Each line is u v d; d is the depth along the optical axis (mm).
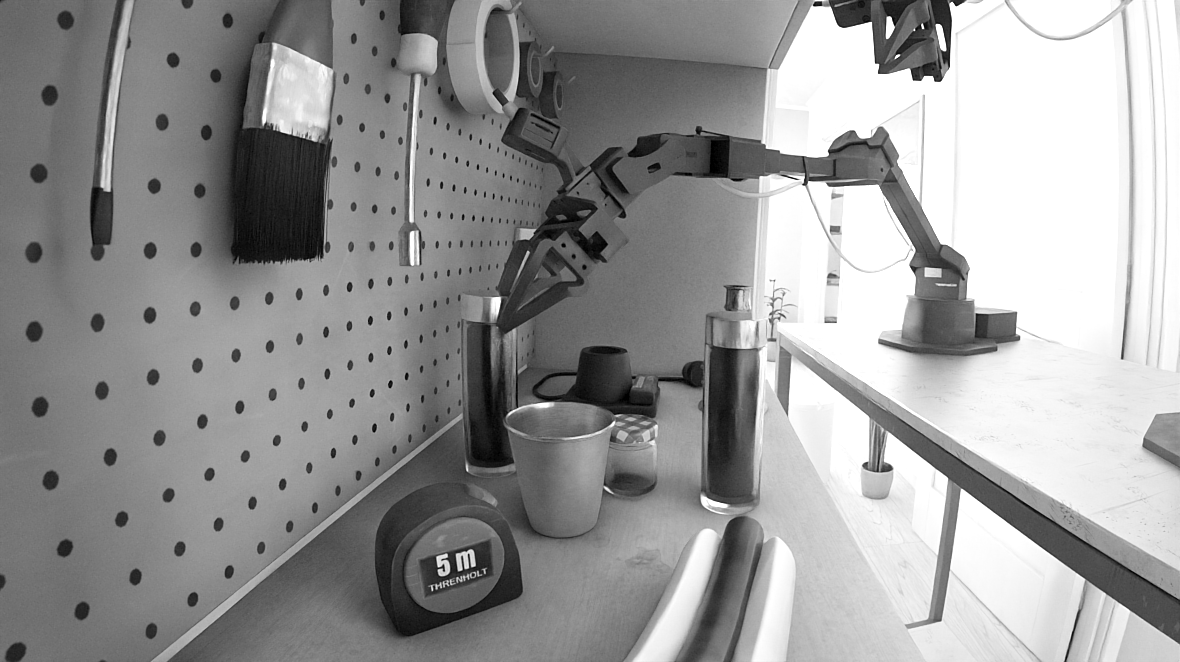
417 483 323
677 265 752
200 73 143
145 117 118
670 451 467
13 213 67
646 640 168
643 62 749
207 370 153
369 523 256
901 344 838
